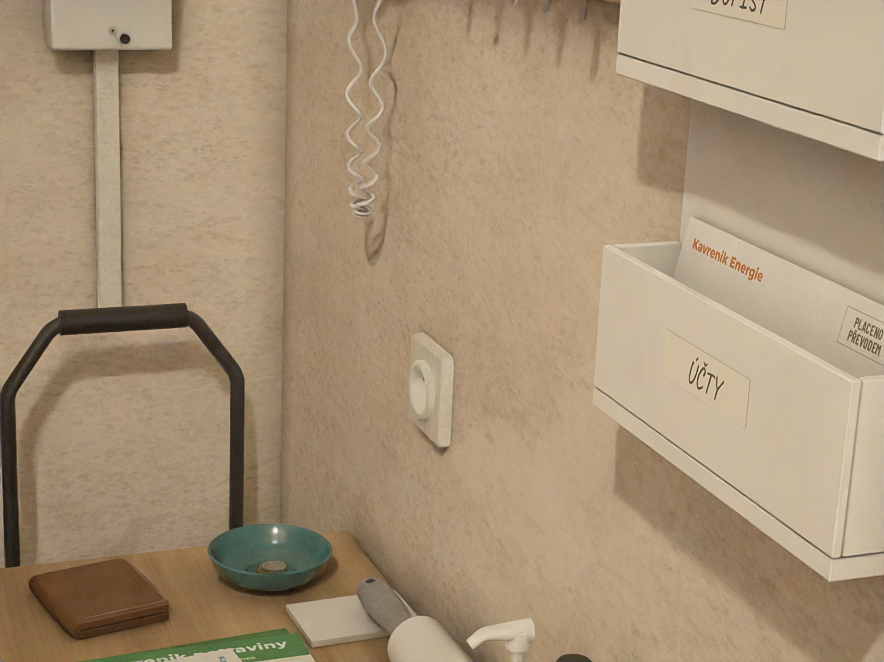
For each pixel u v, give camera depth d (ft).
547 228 3.952
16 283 5.865
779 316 2.921
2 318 5.882
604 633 3.799
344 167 5.415
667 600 3.501
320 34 5.571
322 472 5.881
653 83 3.025
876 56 2.394
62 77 5.722
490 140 4.247
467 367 4.498
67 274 5.919
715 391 2.883
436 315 4.698
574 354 3.855
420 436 4.888
